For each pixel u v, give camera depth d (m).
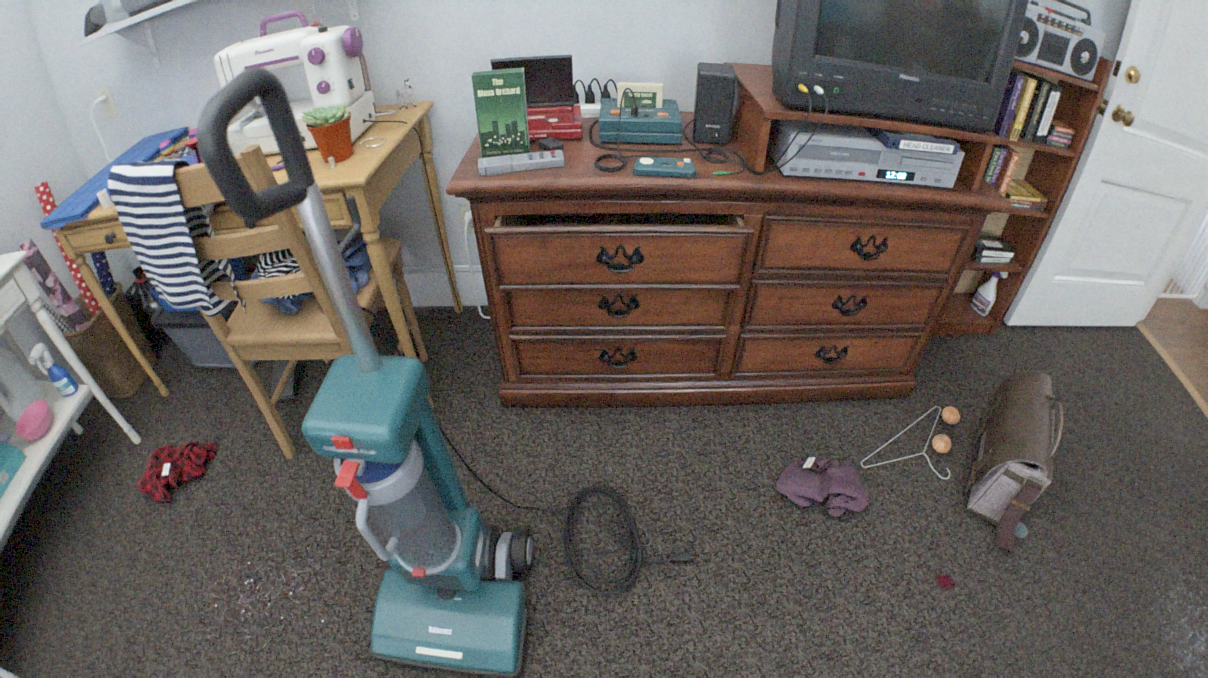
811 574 1.101
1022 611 0.953
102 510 1.106
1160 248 1.473
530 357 1.369
